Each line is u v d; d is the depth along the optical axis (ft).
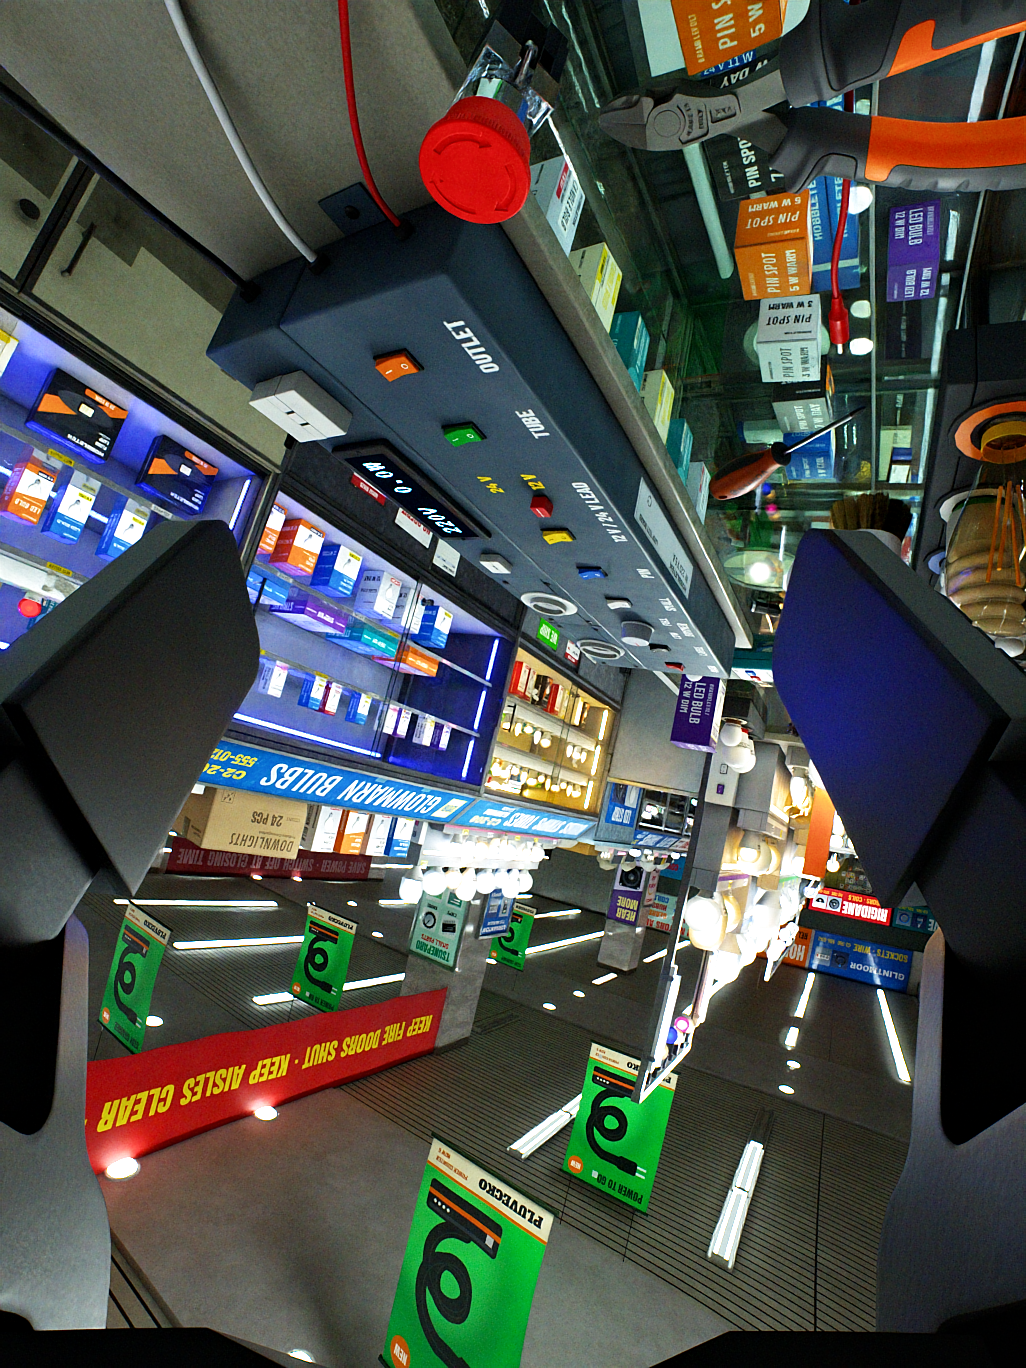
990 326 0.901
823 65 0.584
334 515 5.576
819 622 0.217
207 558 0.212
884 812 0.170
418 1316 9.190
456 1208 9.422
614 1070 16.184
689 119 0.690
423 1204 9.755
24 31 0.752
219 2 0.669
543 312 1.037
